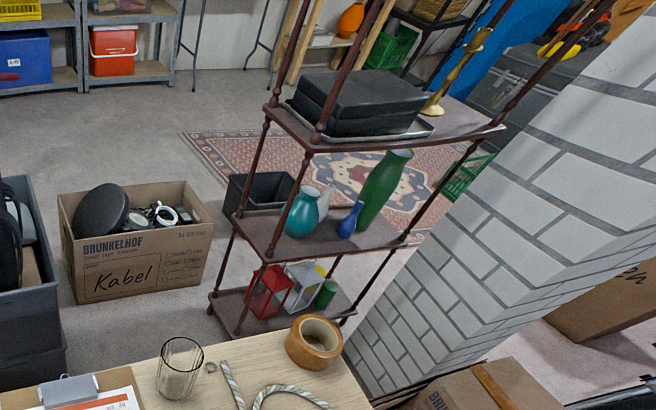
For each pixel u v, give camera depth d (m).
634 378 1.778
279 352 0.748
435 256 1.186
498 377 0.952
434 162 2.751
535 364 1.804
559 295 1.070
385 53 3.283
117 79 2.960
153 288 1.852
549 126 0.881
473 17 2.968
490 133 1.006
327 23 3.330
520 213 0.948
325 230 1.356
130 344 1.732
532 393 0.930
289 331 0.738
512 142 0.935
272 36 3.289
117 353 1.708
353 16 3.110
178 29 2.744
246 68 3.472
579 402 1.589
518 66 2.670
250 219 1.351
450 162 2.764
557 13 2.793
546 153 0.890
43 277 1.490
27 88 2.834
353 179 2.529
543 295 1.028
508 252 0.988
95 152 2.492
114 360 1.690
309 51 3.485
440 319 1.233
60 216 1.676
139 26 2.964
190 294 1.885
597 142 0.831
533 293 0.983
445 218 1.118
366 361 1.643
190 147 2.583
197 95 3.063
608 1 0.855
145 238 1.575
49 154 2.467
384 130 0.936
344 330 1.833
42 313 1.174
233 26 3.141
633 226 0.811
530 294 0.983
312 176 2.497
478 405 0.905
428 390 0.977
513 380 0.949
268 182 2.110
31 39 2.561
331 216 1.404
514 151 0.935
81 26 2.860
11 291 1.060
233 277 1.956
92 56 2.839
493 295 1.049
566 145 0.866
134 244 1.589
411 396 1.044
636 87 0.793
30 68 2.728
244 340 0.757
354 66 3.374
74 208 1.722
